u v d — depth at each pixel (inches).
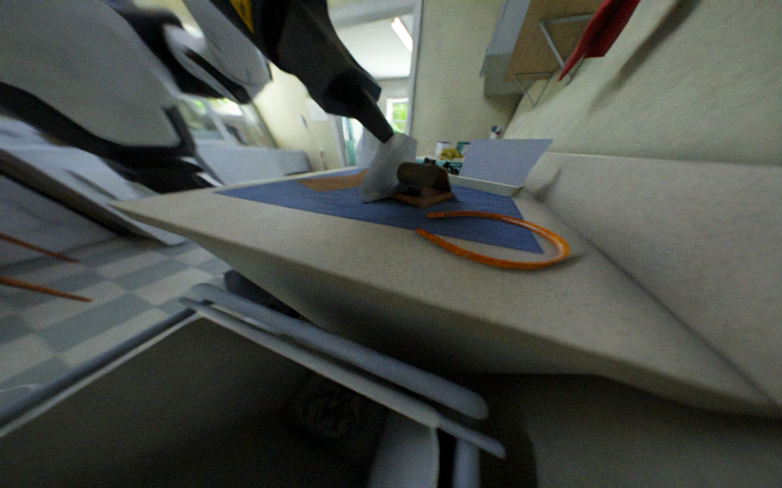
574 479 4.79
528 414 6.99
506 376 9.17
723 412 3.02
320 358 6.68
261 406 15.80
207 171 58.18
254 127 84.04
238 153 60.73
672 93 6.49
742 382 2.68
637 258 4.81
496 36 27.23
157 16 12.12
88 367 6.52
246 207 8.75
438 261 5.22
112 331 30.95
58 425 5.94
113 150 13.24
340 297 8.44
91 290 38.82
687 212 4.17
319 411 17.18
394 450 9.94
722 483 2.91
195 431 10.67
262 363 14.02
